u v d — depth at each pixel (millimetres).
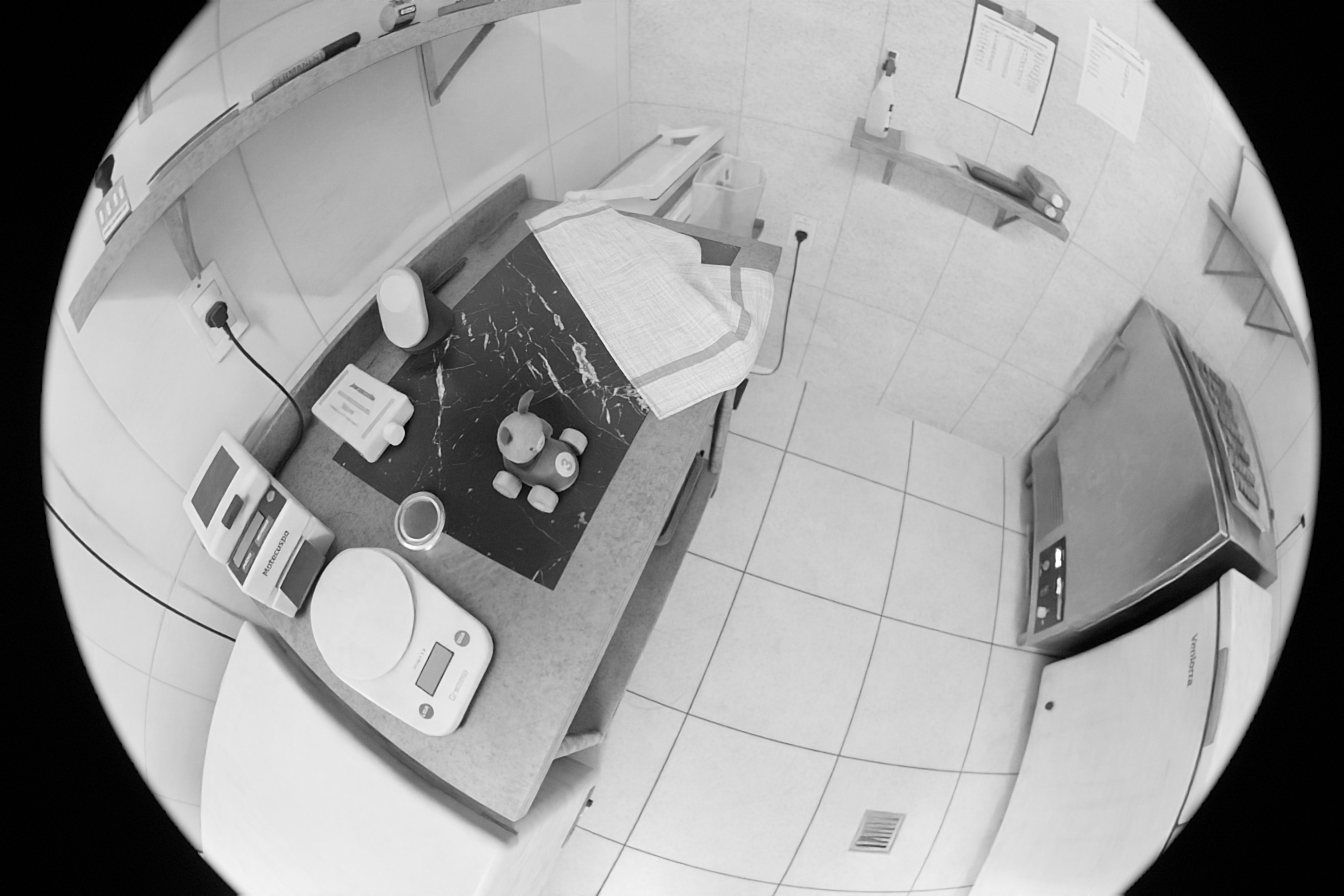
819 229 1244
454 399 565
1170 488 598
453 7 327
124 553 200
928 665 1158
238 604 435
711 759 1028
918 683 1129
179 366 293
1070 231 841
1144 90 359
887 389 1617
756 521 1437
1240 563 356
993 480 1529
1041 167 762
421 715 329
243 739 275
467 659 370
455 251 739
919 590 1300
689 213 981
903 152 786
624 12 840
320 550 417
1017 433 1472
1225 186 307
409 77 461
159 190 112
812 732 1067
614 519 486
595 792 958
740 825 909
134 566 218
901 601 1283
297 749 300
